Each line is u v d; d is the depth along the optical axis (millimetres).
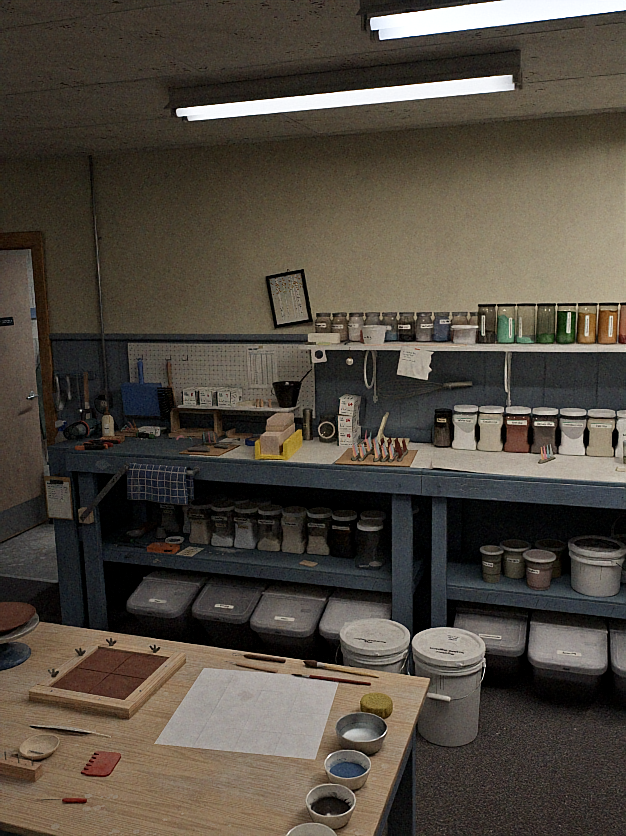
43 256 4418
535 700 3354
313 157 3835
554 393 3652
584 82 2817
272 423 3679
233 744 1632
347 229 3843
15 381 5608
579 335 3400
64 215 4345
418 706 1760
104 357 4388
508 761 2940
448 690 2984
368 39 2252
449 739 3029
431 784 2818
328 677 1881
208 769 1551
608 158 3414
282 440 3621
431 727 3049
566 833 2557
